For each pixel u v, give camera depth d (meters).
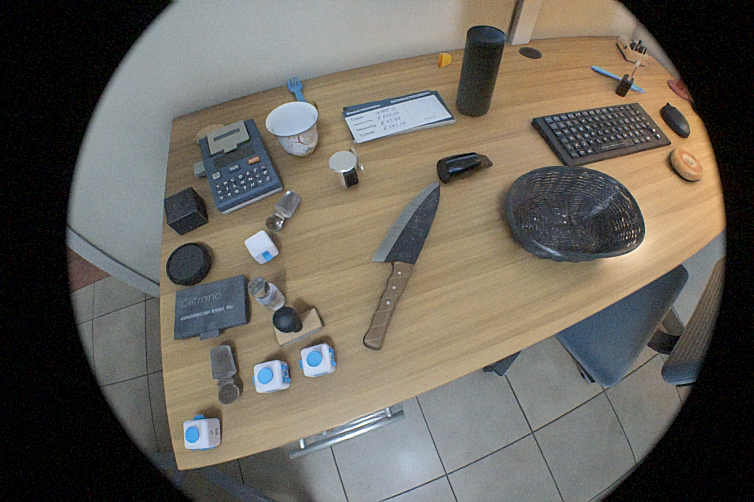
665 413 0.912
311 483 0.854
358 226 0.456
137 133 0.585
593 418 0.934
